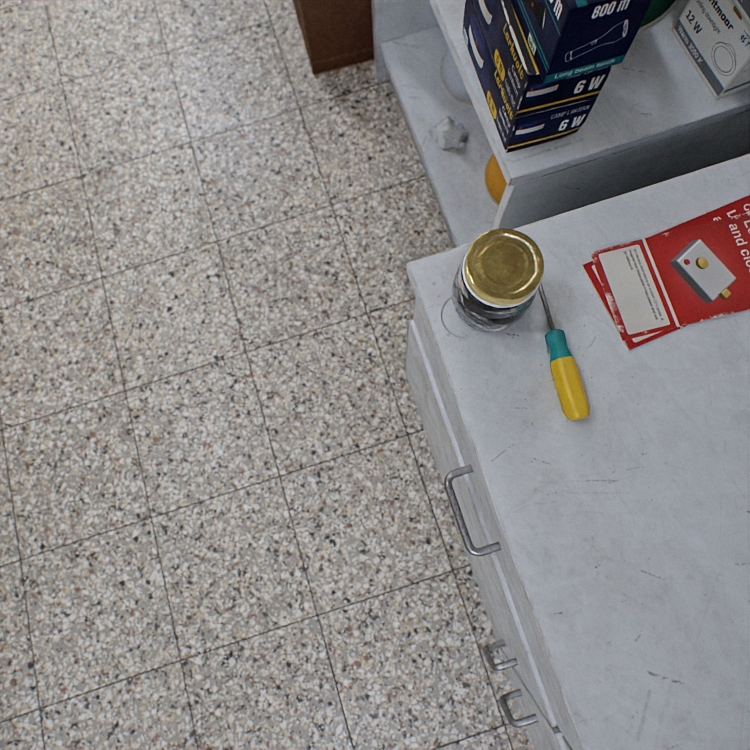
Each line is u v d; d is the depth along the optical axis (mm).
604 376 556
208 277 1299
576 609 505
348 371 1227
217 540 1152
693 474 528
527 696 789
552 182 749
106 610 1129
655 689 486
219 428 1210
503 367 563
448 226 1275
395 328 1246
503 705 817
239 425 1209
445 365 567
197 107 1417
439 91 1255
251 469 1185
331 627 1100
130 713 1080
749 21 632
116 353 1264
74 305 1299
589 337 566
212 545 1150
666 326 561
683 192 600
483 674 1065
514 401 554
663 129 709
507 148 703
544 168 705
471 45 733
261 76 1431
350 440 1189
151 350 1262
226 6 1491
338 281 1280
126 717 1078
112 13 1504
